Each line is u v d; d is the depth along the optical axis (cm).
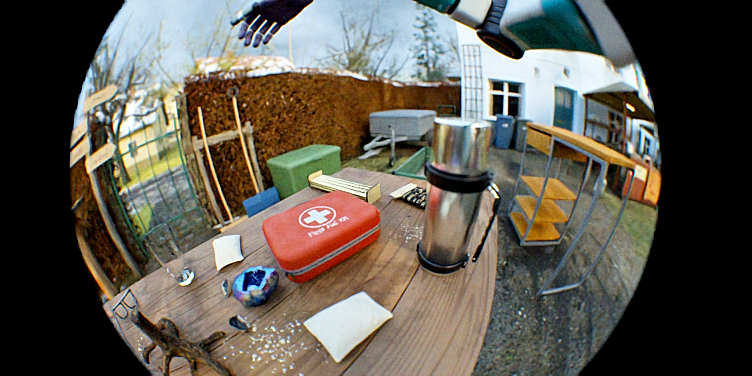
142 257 72.9
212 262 33.1
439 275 31.1
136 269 53.9
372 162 340.5
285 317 23.6
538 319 48.5
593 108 199.0
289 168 176.0
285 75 219.7
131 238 64.2
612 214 76.7
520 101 368.6
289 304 26.4
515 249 110.2
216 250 34.0
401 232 45.7
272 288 26.9
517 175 240.7
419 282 30.6
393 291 29.4
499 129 384.0
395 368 15.2
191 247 122.7
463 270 31.3
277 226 37.1
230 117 177.9
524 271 87.6
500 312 66.9
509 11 11.4
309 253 30.4
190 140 130.4
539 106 326.1
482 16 18.4
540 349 28.7
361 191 61.6
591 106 202.8
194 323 15.6
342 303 24.9
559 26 5.4
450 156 23.5
